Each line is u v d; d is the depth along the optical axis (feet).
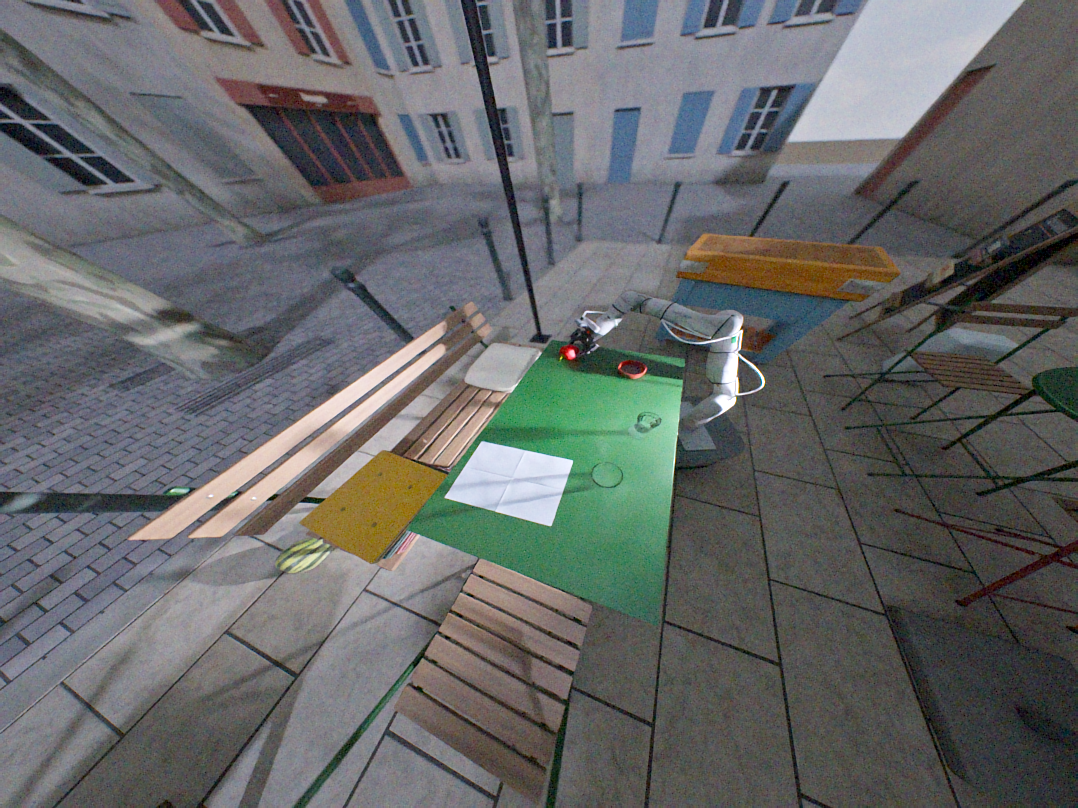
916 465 4.106
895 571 3.127
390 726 2.398
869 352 6.244
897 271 3.361
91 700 2.565
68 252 4.310
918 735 2.275
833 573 3.129
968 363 3.918
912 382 5.335
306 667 2.687
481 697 1.669
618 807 2.072
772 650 2.680
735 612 2.902
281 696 2.551
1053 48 11.915
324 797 2.142
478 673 1.745
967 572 3.103
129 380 6.290
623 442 2.243
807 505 3.711
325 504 2.396
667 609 2.938
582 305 8.500
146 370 6.570
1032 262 4.337
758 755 2.226
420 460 2.994
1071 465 2.596
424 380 3.404
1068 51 11.336
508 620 1.936
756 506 3.723
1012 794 1.971
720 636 2.766
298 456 2.313
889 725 2.317
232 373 6.351
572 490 1.946
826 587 3.035
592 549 1.659
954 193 14.027
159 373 6.461
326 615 2.985
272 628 2.918
